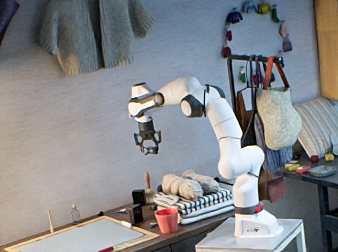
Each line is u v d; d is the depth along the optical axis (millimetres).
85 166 4784
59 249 4343
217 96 4138
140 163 4989
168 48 4947
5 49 4385
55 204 4722
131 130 4911
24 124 4525
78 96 4675
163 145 5057
